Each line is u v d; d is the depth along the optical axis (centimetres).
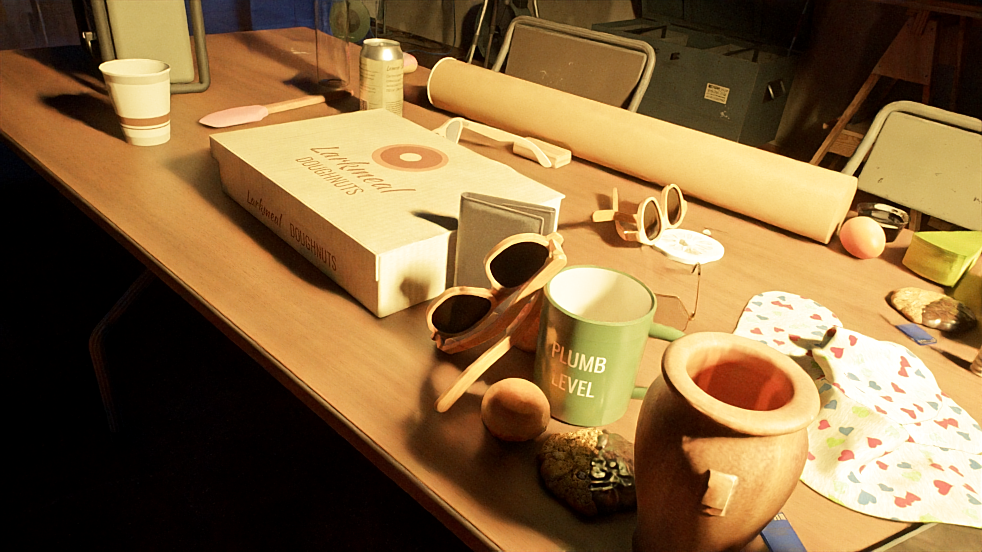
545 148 97.8
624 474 44.8
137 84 84.8
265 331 57.0
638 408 52.7
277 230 71.2
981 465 50.2
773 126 340.9
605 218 76.4
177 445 142.1
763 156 83.4
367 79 101.3
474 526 41.9
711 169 85.3
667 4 369.2
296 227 67.4
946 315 67.2
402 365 54.7
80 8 119.9
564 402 49.3
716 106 316.2
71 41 414.7
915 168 132.3
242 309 59.4
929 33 248.7
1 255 199.5
